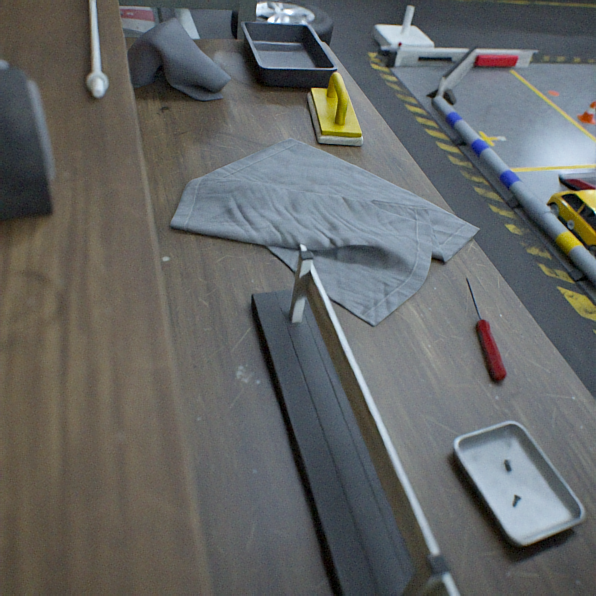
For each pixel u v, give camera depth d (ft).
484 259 2.283
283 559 1.340
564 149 8.913
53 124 1.281
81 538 0.647
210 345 1.782
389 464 1.287
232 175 2.475
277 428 1.596
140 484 0.702
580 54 12.312
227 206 2.272
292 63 3.431
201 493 1.431
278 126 2.863
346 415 1.602
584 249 6.571
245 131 2.784
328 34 10.211
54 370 0.807
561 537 1.468
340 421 1.585
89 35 1.658
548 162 8.533
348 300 2.000
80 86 1.426
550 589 1.368
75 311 0.891
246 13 3.738
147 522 0.670
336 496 1.423
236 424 1.588
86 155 1.208
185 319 1.847
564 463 1.632
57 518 0.660
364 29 11.723
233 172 2.495
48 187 1.002
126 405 0.780
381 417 1.667
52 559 0.627
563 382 1.858
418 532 1.179
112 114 1.346
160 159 2.509
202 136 2.697
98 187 1.132
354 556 1.321
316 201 2.343
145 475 0.711
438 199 2.561
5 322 0.858
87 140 1.251
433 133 8.738
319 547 1.371
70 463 0.710
